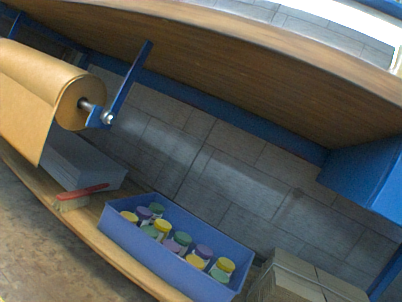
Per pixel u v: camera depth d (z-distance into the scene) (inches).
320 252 38.37
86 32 31.14
